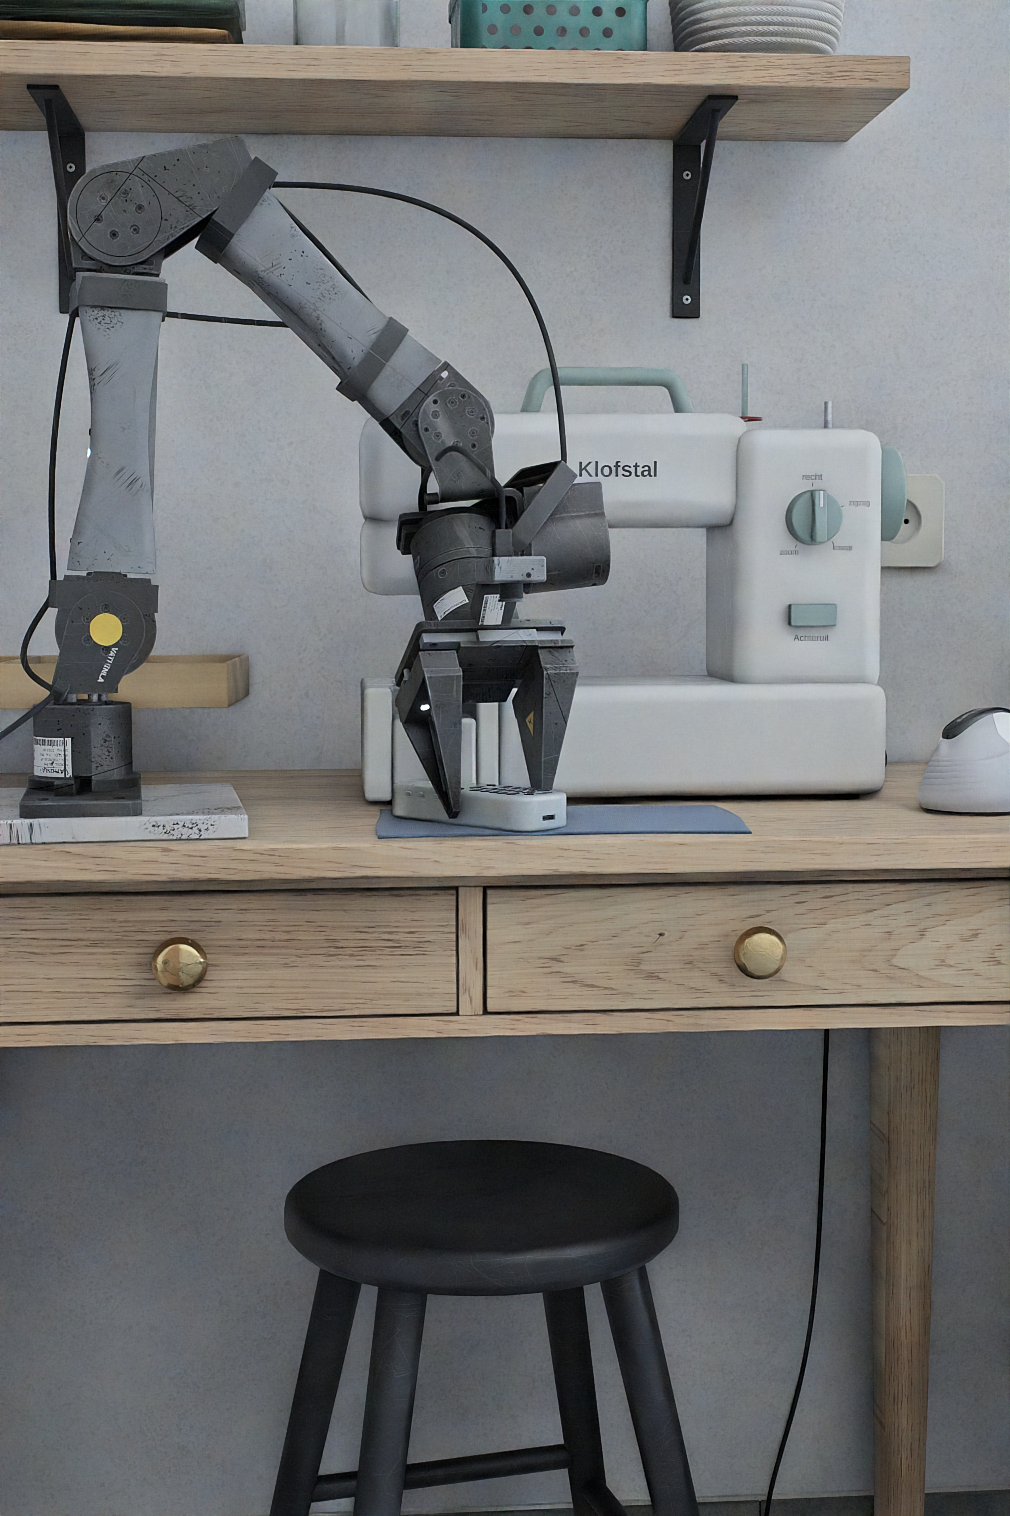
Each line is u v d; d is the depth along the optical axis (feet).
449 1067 5.982
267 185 4.376
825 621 4.912
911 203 5.896
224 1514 6.031
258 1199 5.966
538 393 5.046
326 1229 4.752
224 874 4.176
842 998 4.434
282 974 4.328
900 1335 5.853
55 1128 5.900
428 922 4.345
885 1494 5.895
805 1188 6.101
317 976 4.334
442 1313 6.039
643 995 4.397
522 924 4.362
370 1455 4.633
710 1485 6.150
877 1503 5.976
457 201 5.788
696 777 4.892
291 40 5.715
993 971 4.458
